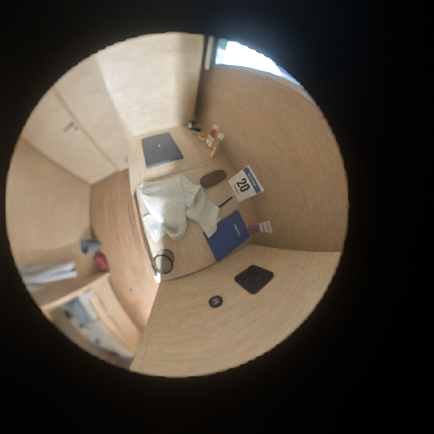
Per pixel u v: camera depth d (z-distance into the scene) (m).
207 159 0.418
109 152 0.882
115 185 1.228
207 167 0.403
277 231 0.233
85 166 0.843
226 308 0.085
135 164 0.411
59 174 0.532
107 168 1.129
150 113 0.367
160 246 0.306
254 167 0.298
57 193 0.510
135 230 1.044
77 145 0.516
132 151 0.442
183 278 0.260
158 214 0.286
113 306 0.543
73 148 0.504
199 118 0.517
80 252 0.679
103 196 1.178
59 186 0.544
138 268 0.907
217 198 0.358
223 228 0.312
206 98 0.319
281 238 0.209
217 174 0.345
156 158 0.397
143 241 0.296
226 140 0.397
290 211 0.166
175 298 0.163
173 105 0.350
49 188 0.379
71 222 0.690
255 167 0.292
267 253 0.169
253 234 0.311
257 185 0.249
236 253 0.282
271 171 0.219
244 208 0.345
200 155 0.426
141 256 0.955
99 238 0.994
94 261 0.849
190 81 0.198
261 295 0.068
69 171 0.702
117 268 0.888
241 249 0.290
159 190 0.323
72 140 0.419
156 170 0.396
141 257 0.951
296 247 0.127
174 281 0.254
